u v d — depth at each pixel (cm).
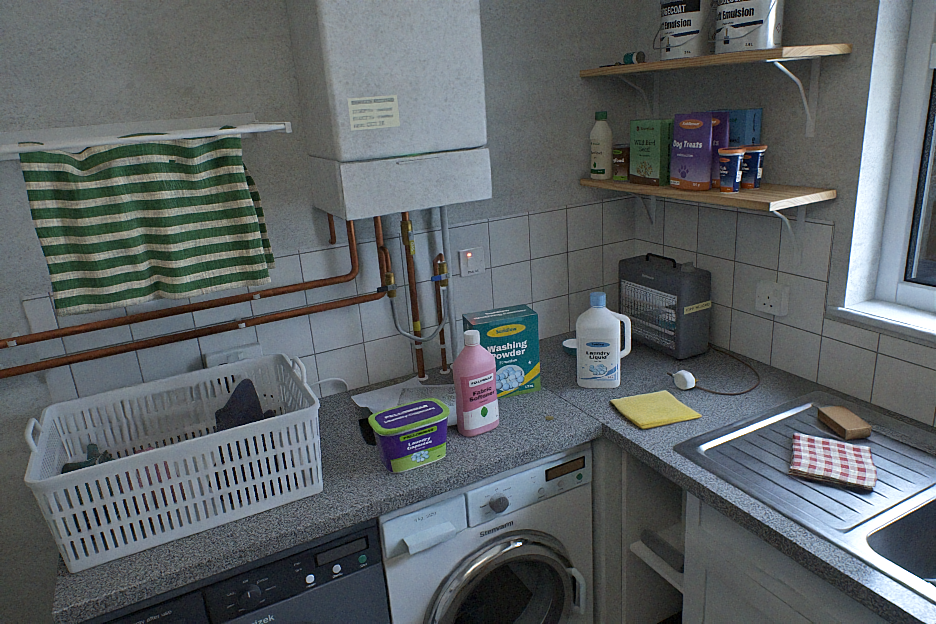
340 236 184.9
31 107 145.3
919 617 101.4
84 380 163.5
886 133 158.3
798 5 162.6
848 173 160.0
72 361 155.6
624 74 201.9
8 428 158.9
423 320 203.1
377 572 150.6
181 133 119.4
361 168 152.1
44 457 132.5
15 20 140.3
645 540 177.5
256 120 162.4
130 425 157.1
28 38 142.0
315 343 188.8
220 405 165.8
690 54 172.5
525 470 163.3
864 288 170.1
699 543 149.3
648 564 174.7
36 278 153.8
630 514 177.6
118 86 151.8
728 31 157.7
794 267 178.2
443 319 193.7
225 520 137.1
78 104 149.1
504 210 207.3
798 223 173.9
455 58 155.8
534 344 182.9
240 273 137.5
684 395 178.2
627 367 198.5
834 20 155.4
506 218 207.6
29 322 154.9
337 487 147.8
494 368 163.8
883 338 160.1
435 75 154.6
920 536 128.9
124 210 123.0
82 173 121.0
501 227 207.6
